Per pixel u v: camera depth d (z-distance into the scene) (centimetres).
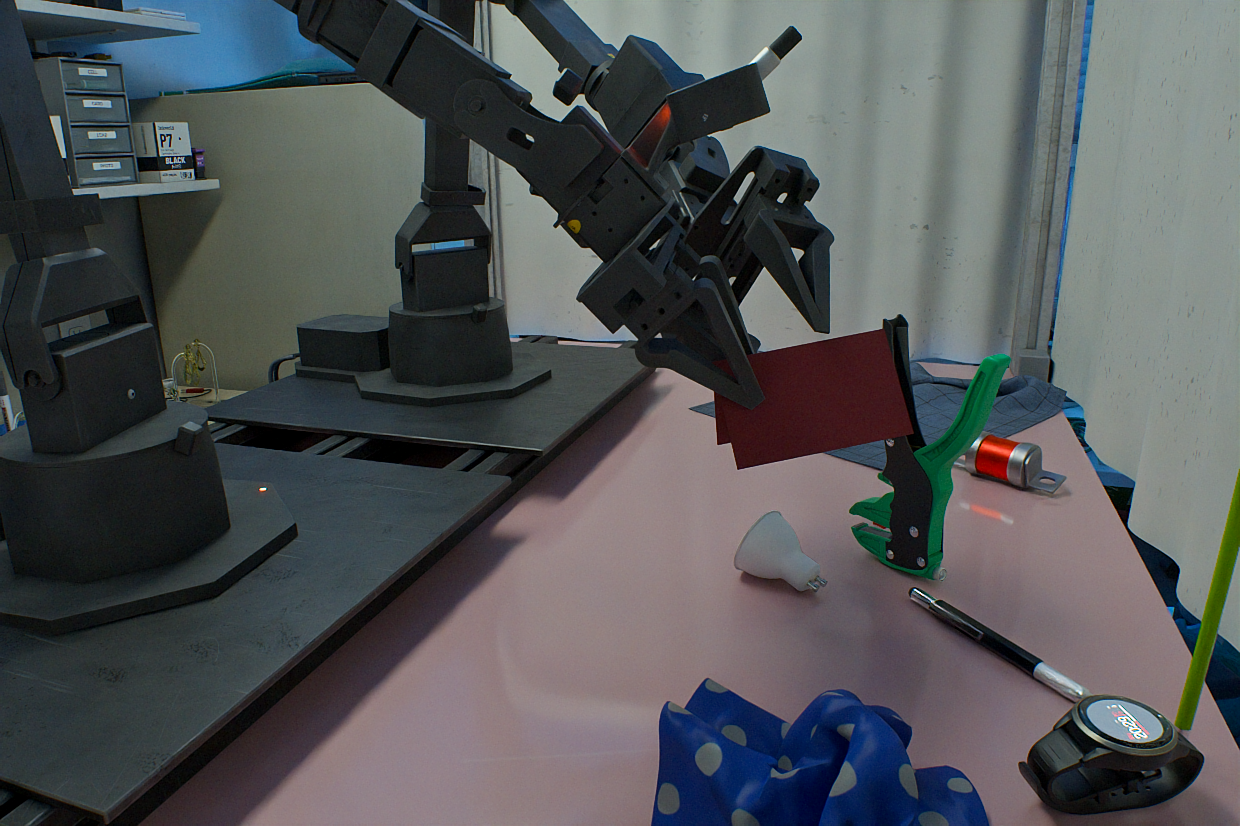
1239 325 49.7
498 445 74.1
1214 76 55.6
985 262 113.2
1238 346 49.8
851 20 110.4
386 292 162.1
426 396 85.6
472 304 93.2
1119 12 88.1
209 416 83.6
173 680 41.3
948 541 65.3
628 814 39.0
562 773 41.7
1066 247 103.6
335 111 154.5
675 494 75.1
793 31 42.0
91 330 53.5
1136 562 61.2
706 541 66.1
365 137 154.2
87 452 48.9
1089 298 96.0
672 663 50.6
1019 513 69.9
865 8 109.6
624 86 64.6
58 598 47.2
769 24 113.9
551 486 77.3
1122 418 77.4
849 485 76.4
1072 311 100.7
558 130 43.1
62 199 48.7
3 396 137.6
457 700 47.4
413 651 52.1
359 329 95.5
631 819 38.7
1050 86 100.6
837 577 60.2
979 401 52.4
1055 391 98.2
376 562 53.3
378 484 65.8
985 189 110.9
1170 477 61.5
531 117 43.1
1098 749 36.5
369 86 151.2
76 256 50.0
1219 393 52.0
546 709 46.5
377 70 43.5
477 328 89.1
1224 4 54.3
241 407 86.2
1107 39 91.7
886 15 109.7
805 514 70.6
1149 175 72.4
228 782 41.0
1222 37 54.6
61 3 126.7
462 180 88.5
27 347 46.5
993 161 109.4
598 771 41.8
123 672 41.9
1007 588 58.1
